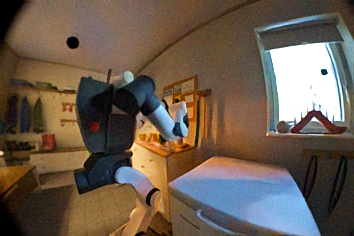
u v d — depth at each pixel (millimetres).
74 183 948
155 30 1080
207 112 952
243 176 415
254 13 582
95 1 460
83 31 754
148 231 532
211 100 925
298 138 459
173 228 364
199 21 953
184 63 1179
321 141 351
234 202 256
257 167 489
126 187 1256
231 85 794
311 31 333
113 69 1974
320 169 332
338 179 231
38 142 875
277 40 534
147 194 534
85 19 605
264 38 602
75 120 1548
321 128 409
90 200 785
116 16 732
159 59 1611
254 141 666
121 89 239
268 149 593
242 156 719
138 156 1111
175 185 367
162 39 1274
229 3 659
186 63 1155
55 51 816
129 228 414
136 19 849
